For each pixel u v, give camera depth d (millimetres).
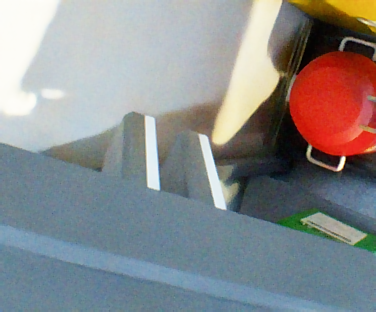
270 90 1436
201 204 122
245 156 1413
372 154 1444
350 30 1565
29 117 752
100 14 818
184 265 103
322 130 1168
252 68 1310
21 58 713
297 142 1515
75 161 858
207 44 1105
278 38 1391
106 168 168
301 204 1349
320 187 1544
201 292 102
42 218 96
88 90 840
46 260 91
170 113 1056
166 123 1054
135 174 141
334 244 134
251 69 1307
